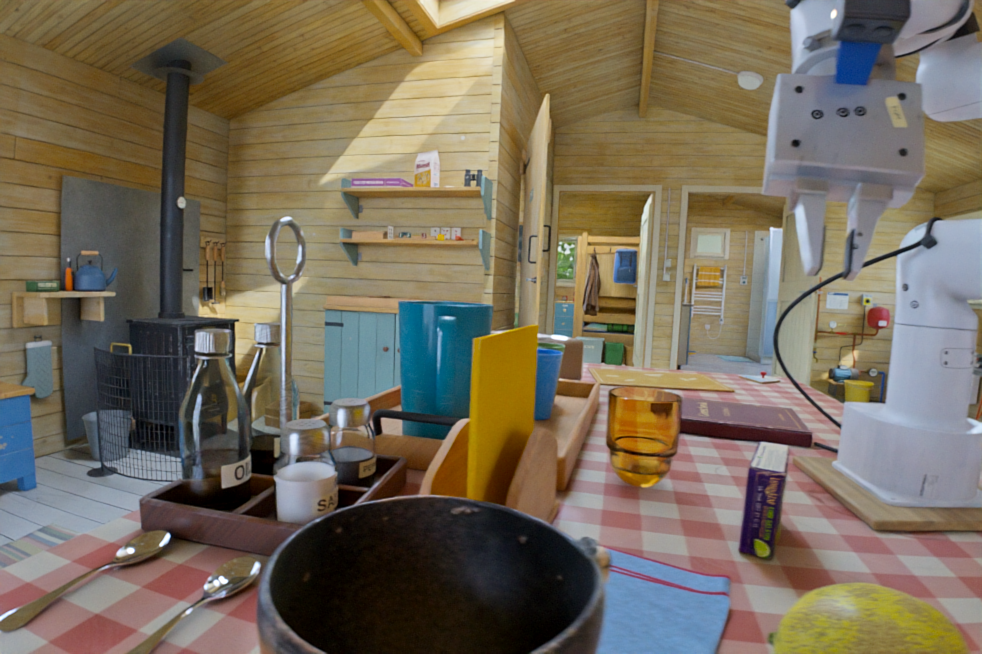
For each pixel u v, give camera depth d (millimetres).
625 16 3454
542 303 5388
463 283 3305
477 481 328
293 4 2577
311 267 3561
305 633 231
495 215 3217
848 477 548
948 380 468
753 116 4600
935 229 477
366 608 265
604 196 8733
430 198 3313
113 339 2834
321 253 3534
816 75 361
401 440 568
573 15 3319
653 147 5253
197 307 3461
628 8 3353
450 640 265
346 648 245
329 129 3451
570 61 3996
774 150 359
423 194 3215
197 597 311
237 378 3710
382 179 3153
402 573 281
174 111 2769
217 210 3616
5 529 1686
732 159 5074
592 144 5401
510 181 3561
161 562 347
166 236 2827
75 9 2094
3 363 2244
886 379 4860
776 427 720
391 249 3405
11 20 1965
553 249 5569
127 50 2531
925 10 320
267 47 2896
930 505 458
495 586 277
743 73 3808
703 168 5150
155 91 2987
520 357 413
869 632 200
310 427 392
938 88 485
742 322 8347
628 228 8680
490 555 283
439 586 282
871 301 4799
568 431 724
